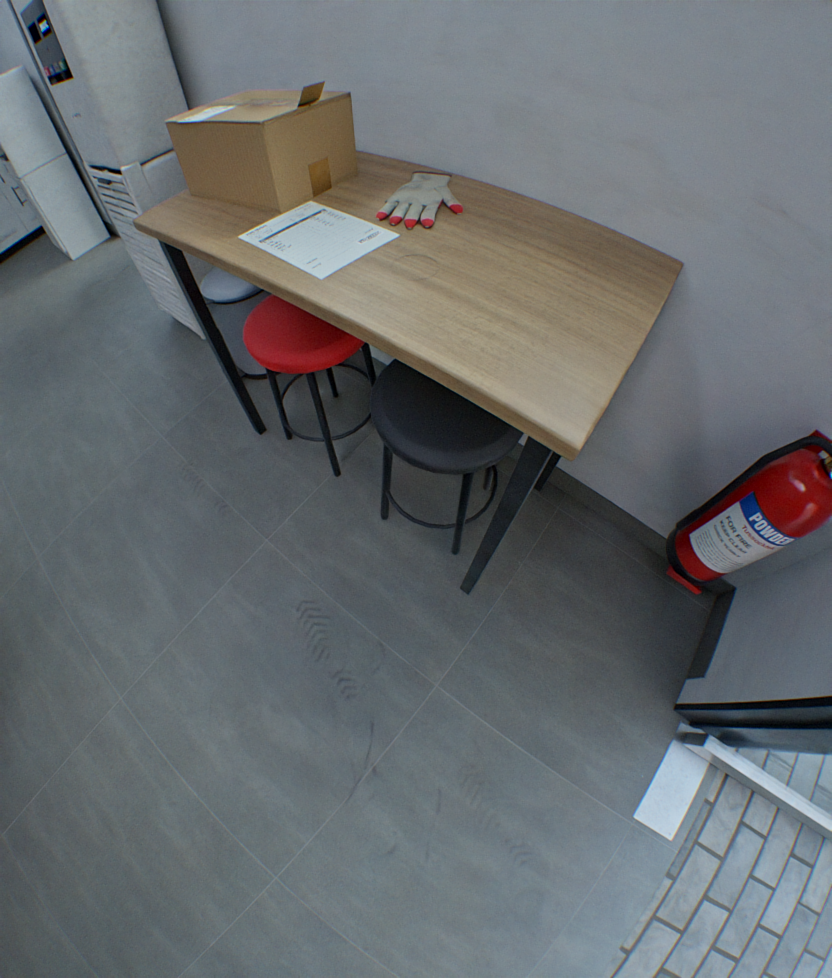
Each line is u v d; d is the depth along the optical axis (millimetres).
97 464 1219
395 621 975
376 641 951
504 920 624
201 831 717
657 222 497
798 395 510
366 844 719
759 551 583
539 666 911
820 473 461
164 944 568
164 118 815
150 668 904
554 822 730
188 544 1077
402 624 971
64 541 1077
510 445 685
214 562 1051
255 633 958
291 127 481
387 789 781
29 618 950
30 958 482
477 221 542
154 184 919
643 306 445
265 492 1157
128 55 635
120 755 790
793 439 561
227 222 569
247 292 1074
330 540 1082
